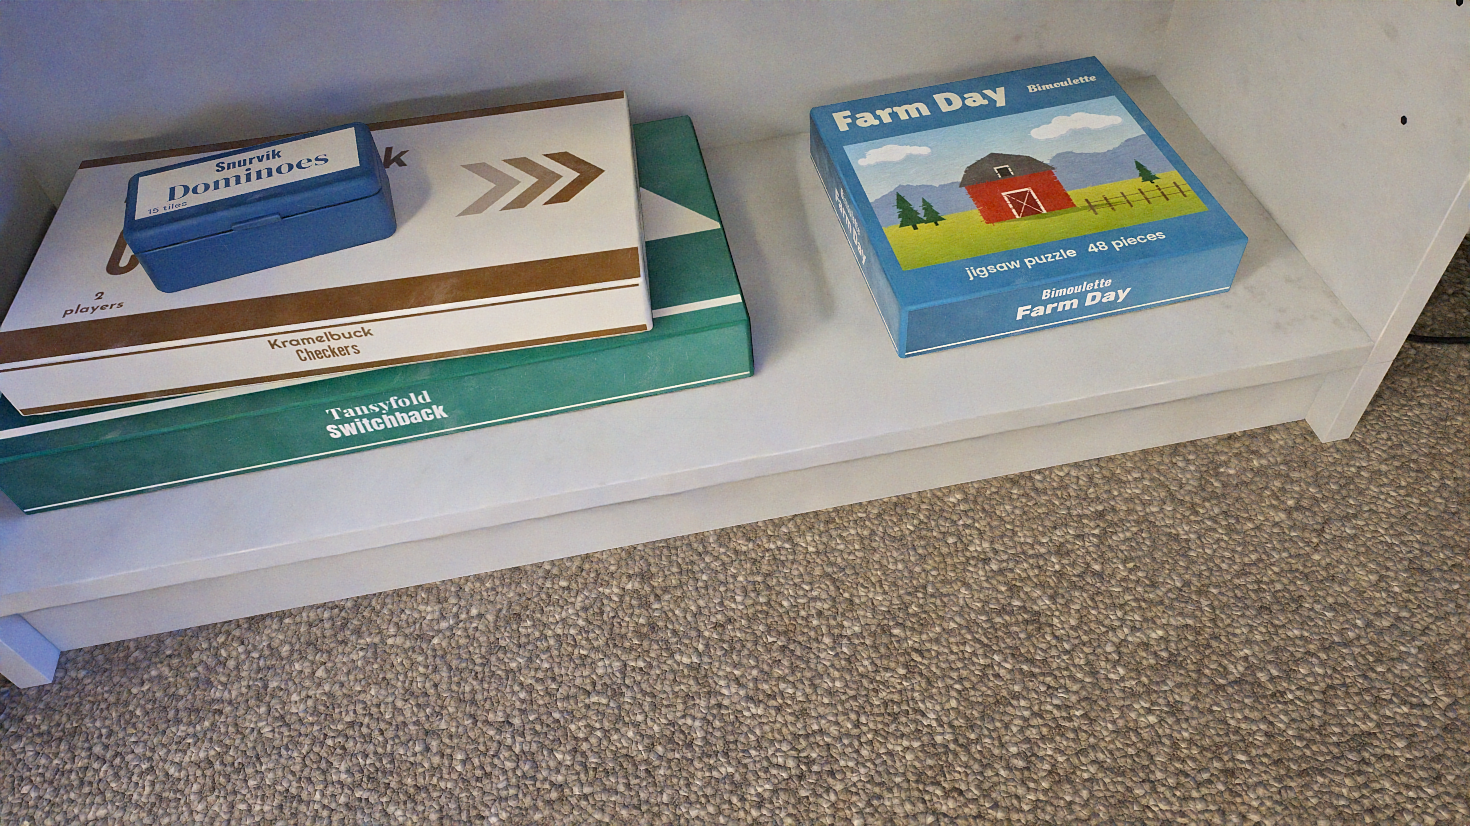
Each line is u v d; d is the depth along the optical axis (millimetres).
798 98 734
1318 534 610
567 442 580
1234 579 594
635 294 536
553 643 598
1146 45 752
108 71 636
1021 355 599
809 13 688
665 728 560
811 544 629
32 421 550
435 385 553
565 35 670
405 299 532
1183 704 549
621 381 578
